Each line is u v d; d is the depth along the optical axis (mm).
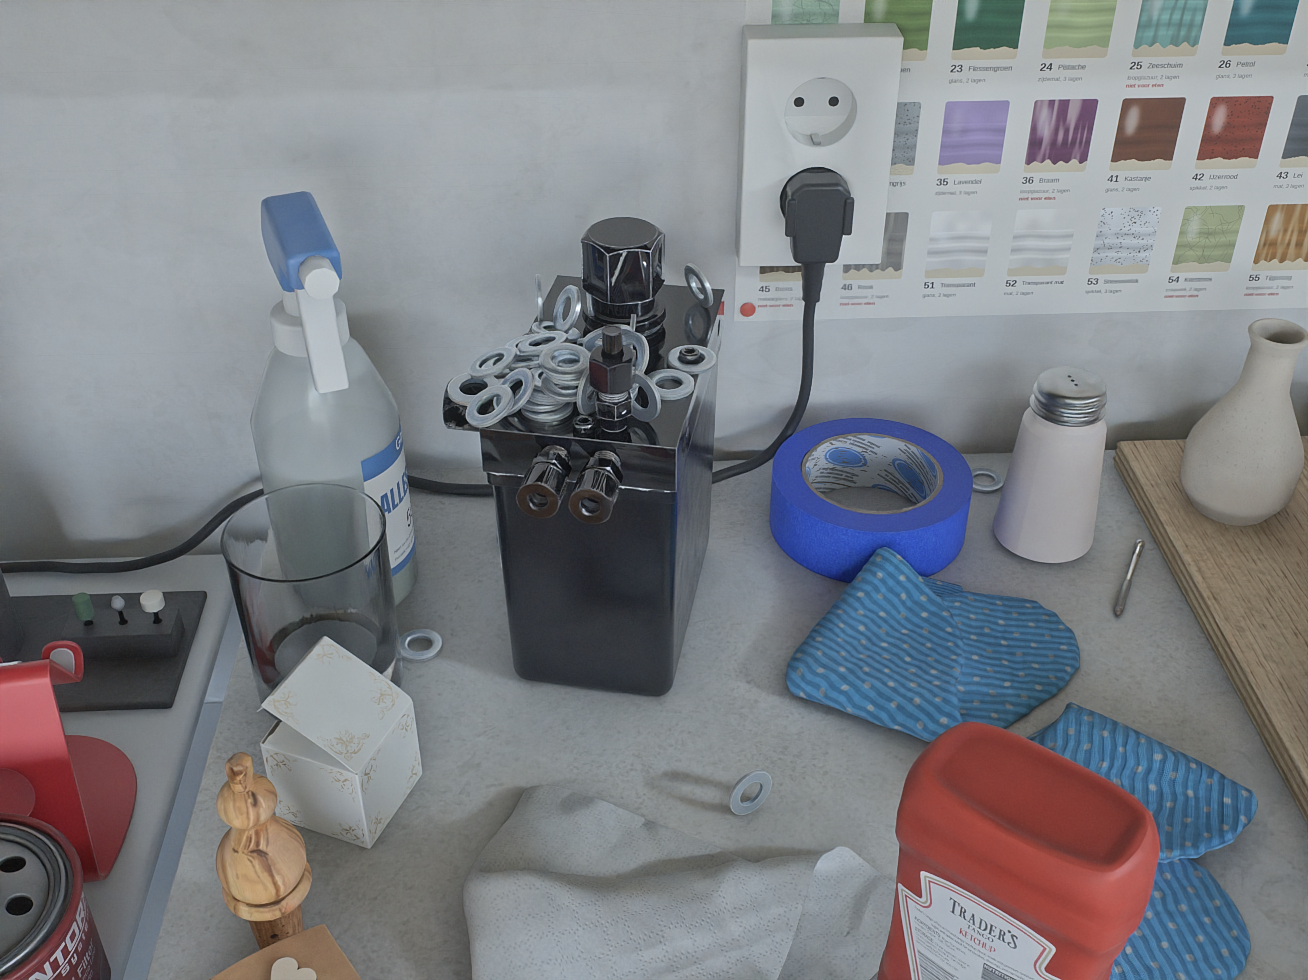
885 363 890
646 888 613
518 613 709
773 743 708
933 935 497
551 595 698
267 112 776
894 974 526
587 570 683
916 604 765
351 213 813
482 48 762
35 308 838
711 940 597
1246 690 724
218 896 633
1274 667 727
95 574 912
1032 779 471
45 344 853
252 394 880
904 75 781
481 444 646
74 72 758
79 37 748
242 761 548
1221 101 799
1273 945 613
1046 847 446
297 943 567
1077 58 780
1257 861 649
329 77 767
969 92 789
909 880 495
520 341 686
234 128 781
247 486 920
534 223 823
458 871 644
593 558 678
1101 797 464
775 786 686
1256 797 680
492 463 652
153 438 895
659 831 662
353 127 784
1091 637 772
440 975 600
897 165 812
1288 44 782
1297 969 603
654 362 688
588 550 676
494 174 804
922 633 751
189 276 831
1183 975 595
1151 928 614
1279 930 619
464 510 864
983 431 924
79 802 694
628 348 625
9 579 908
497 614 787
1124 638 771
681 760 699
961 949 490
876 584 770
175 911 627
